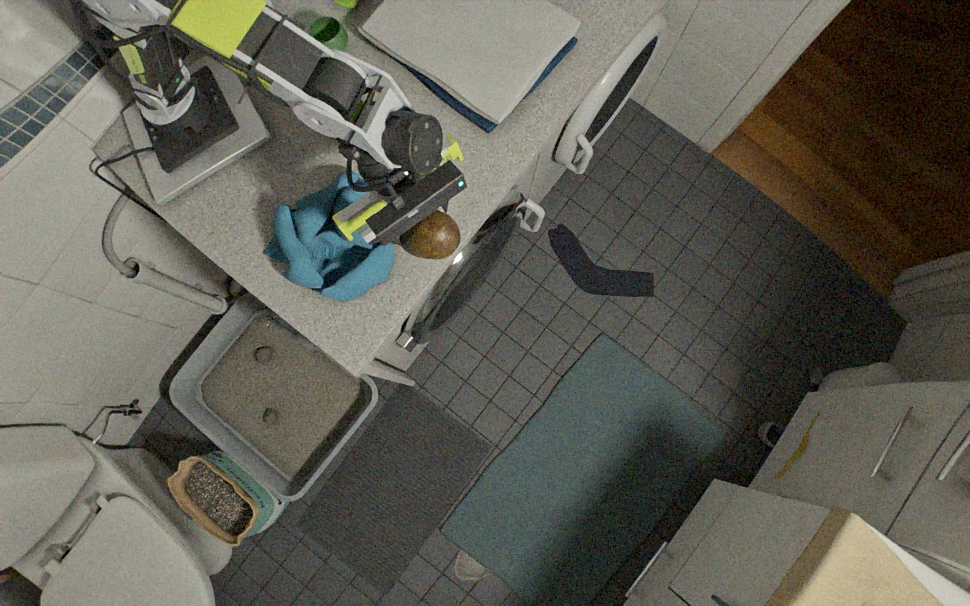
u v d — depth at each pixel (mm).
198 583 1157
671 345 1706
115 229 1059
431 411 1667
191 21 447
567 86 870
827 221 1768
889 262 1747
